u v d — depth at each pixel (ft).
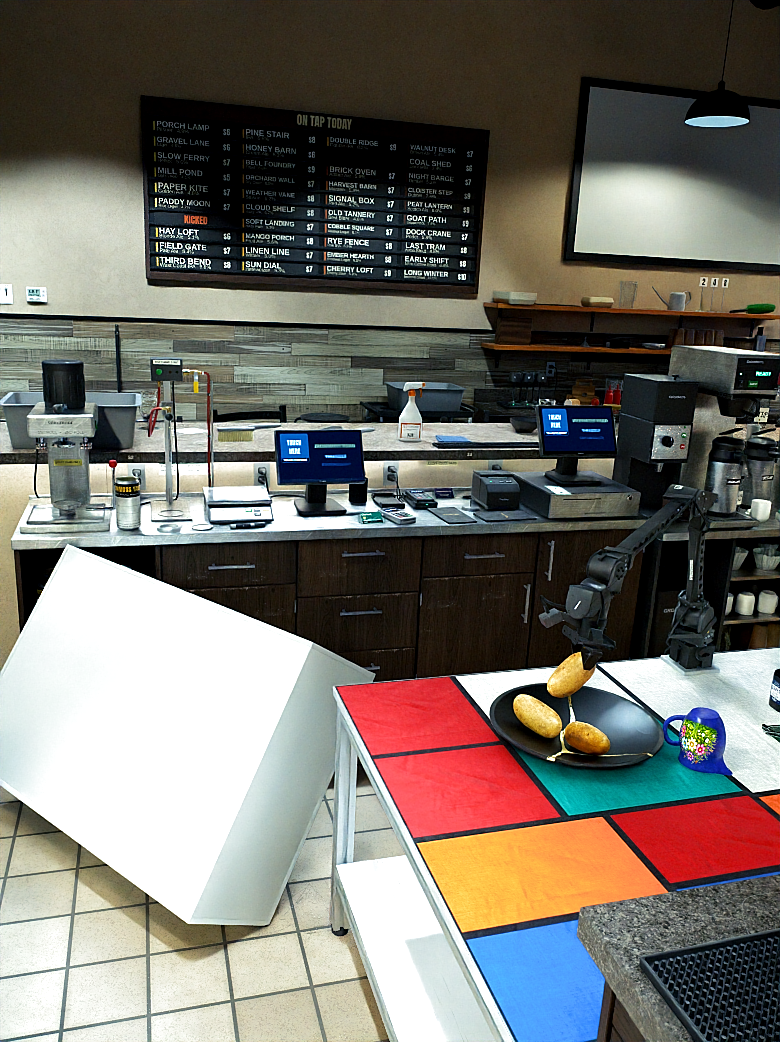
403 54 19.438
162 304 19.516
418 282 20.849
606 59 20.682
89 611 9.133
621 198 21.584
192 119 18.581
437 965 6.596
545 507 11.654
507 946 4.556
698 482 12.912
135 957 7.552
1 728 9.079
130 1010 7.008
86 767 8.295
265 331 20.252
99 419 11.199
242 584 10.671
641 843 5.466
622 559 6.386
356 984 7.374
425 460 12.747
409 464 12.697
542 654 12.133
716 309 23.295
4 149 17.877
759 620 12.983
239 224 19.410
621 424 12.937
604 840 5.478
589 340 22.512
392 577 11.189
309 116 19.096
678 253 22.402
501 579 11.629
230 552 10.518
